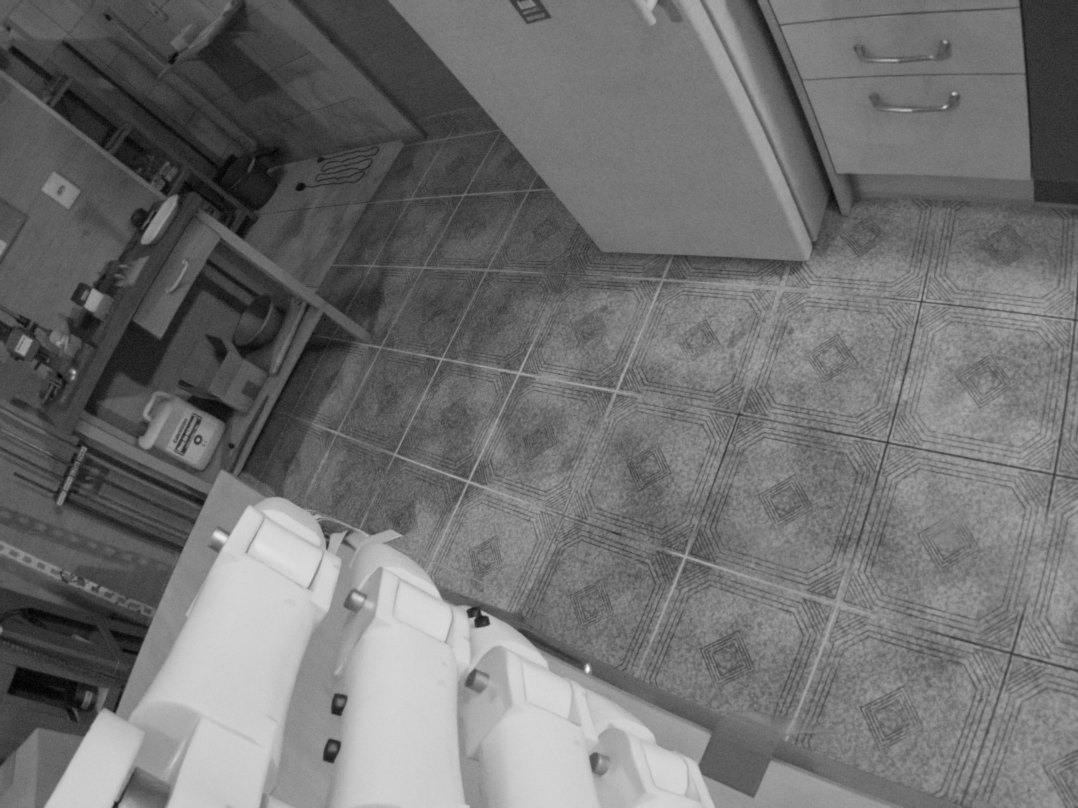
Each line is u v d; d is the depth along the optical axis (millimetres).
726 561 1326
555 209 2153
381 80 2661
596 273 1913
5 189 1683
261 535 78
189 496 2296
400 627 80
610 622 1401
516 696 83
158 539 2194
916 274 1369
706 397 1531
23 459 1793
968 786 889
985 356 1206
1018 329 1186
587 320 1847
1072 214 1205
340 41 2496
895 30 1011
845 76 1163
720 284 1657
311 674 693
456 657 83
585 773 75
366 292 2555
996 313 1227
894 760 977
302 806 614
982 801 865
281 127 3396
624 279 1842
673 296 1721
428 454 1945
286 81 2932
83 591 2043
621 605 1406
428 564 1752
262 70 2910
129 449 1775
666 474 1496
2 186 1673
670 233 1635
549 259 2052
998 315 1223
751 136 1204
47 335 1812
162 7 2645
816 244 1551
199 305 2277
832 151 1366
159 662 870
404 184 2807
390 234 2665
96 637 1838
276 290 2503
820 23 1077
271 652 61
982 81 1008
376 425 2141
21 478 1793
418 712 68
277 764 50
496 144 2550
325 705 662
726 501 1387
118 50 3102
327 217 3090
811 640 1160
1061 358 1110
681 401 1563
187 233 1819
